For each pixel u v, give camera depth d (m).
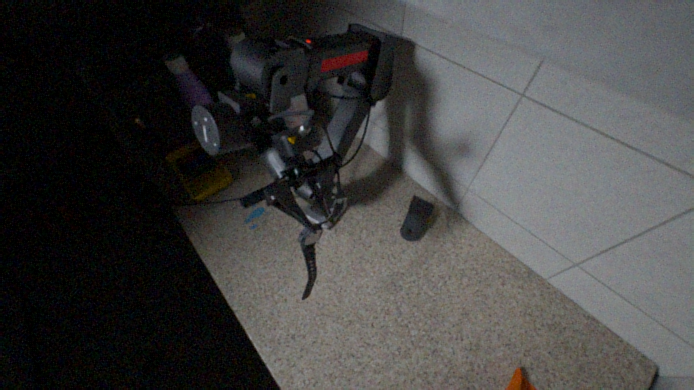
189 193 0.721
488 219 0.621
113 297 1.501
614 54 0.086
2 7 1.488
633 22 0.079
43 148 1.977
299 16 0.711
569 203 0.446
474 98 0.464
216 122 0.307
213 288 1.508
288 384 0.507
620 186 0.374
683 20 0.072
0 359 1.187
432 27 0.446
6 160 1.884
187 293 1.498
